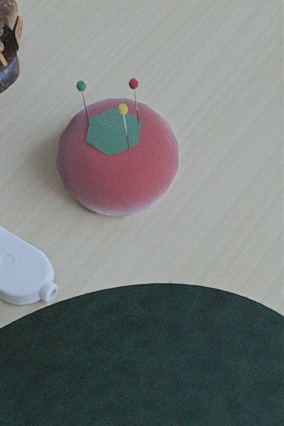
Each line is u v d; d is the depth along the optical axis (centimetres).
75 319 44.6
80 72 65.5
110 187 56.7
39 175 61.7
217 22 66.8
